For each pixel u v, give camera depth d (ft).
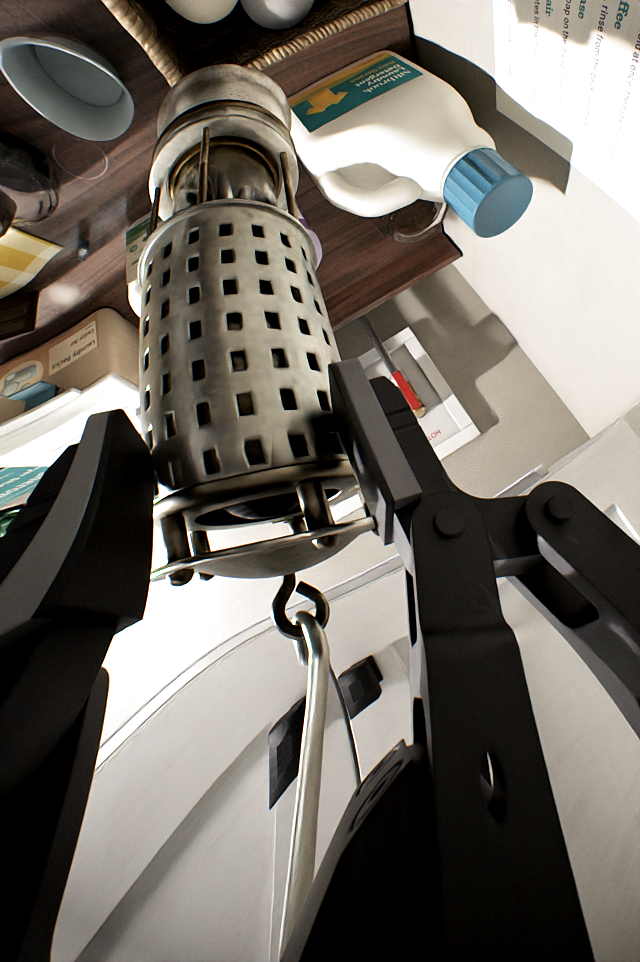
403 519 0.201
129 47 0.885
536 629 0.850
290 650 0.872
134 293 1.089
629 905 0.681
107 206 1.166
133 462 0.219
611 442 1.052
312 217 1.838
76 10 0.810
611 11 0.613
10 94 0.855
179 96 0.529
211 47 0.979
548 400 2.200
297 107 1.229
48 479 0.181
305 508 0.251
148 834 0.785
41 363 1.283
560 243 1.364
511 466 2.056
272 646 0.881
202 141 0.440
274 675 0.847
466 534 0.181
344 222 1.979
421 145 1.061
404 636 0.868
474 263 2.331
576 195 1.125
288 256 0.397
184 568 0.216
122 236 1.291
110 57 0.880
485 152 1.019
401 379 2.163
